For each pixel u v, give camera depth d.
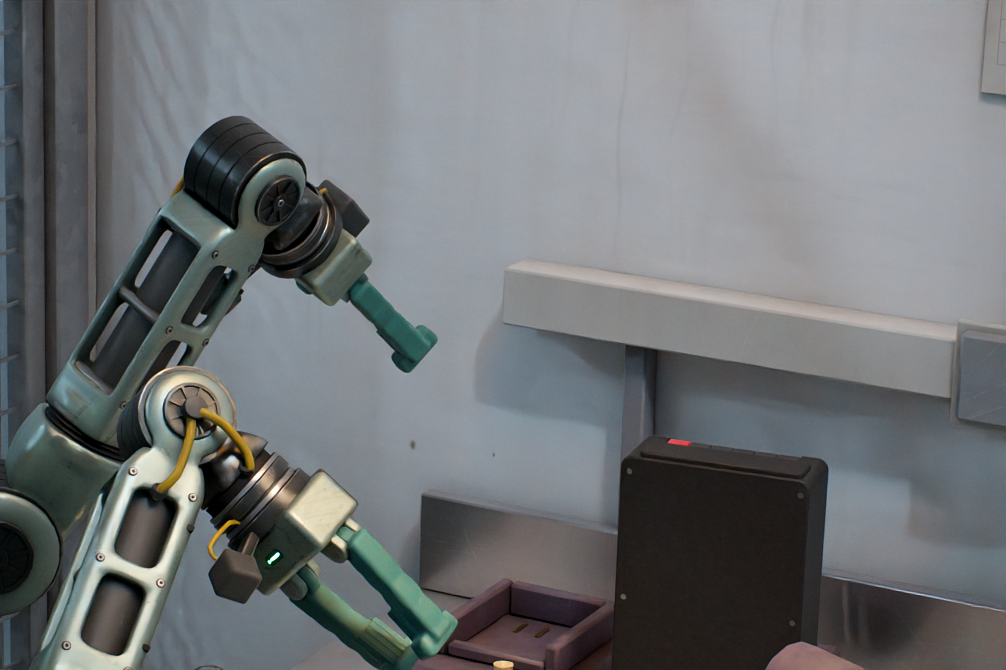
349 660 2.476
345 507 1.921
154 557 1.886
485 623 2.414
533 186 2.539
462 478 2.638
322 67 2.609
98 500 1.926
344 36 2.591
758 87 2.422
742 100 2.432
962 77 2.341
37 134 2.670
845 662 1.957
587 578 2.563
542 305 2.509
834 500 2.475
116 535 1.868
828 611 2.463
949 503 2.428
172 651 2.832
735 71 2.429
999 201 2.350
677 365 2.514
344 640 1.973
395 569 1.919
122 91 2.712
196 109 2.679
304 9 2.604
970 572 2.434
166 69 2.685
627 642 2.252
